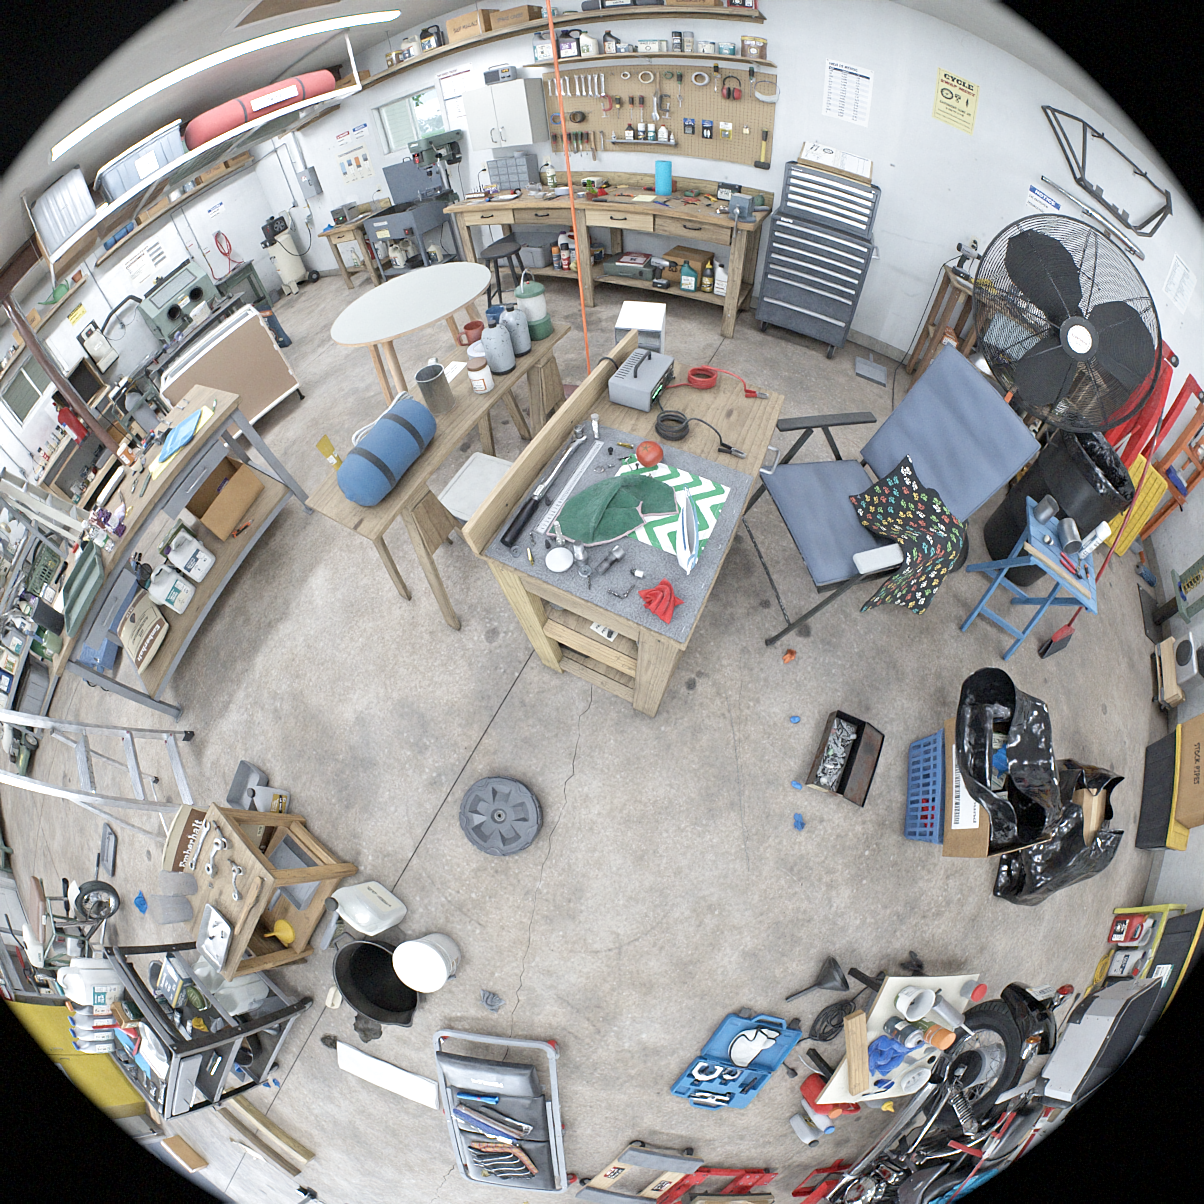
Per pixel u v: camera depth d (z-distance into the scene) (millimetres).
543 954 1175
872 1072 531
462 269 1959
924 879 1118
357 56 1415
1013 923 875
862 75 877
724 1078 825
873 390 2367
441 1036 950
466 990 1100
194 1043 356
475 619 1804
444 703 1643
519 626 1775
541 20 1067
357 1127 632
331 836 1393
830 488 1443
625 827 1386
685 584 865
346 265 4200
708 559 888
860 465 1490
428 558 1409
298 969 1085
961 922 974
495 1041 928
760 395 1122
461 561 1944
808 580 1769
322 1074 795
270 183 3026
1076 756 1154
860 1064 573
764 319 2545
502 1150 593
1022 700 935
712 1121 715
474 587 1876
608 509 936
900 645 1588
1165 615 1168
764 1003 998
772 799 1378
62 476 2493
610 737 1543
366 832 1405
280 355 2374
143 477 1324
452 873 1331
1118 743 1082
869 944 1040
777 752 1457
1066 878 666
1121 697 1193
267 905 1135
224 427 1492
